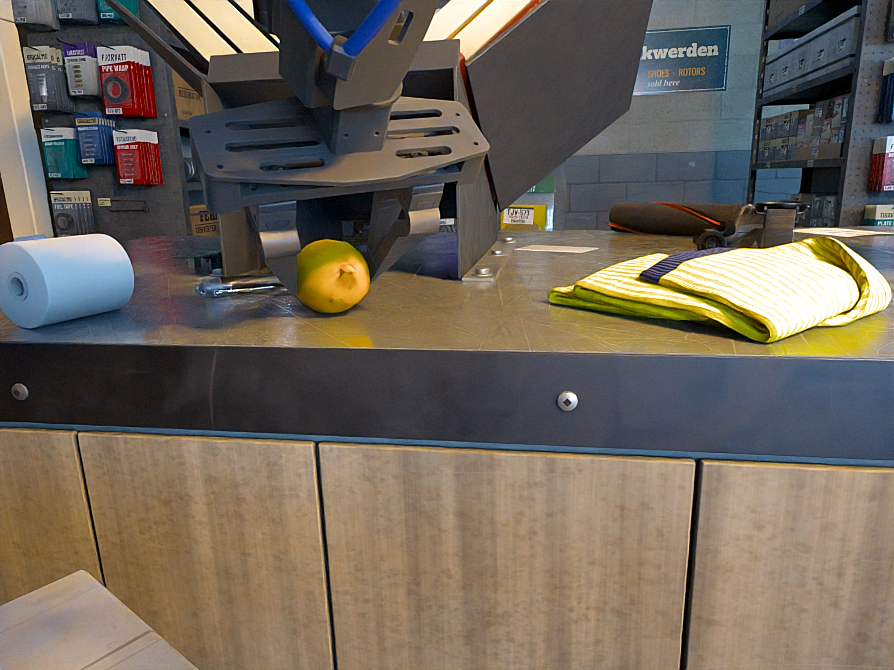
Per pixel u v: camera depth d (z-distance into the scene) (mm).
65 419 371
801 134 2745
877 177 2199
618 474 320
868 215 2265
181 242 981
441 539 348
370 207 802
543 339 335
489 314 400
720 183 4529
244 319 407
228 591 382
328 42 237
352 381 333
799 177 4433
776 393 297
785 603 323
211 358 344
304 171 300
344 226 5086
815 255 395
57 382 366
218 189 292
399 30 268
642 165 4587
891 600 313
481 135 350
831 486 303
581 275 545
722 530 319
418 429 334
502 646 359
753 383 298
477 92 543
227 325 391
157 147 2624
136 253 836
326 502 354
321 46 239
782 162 2928
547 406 318
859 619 318
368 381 332
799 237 797
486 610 354
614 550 332
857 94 2202
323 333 363
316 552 364
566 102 671
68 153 2611
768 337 310
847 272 376
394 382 329
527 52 542
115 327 394
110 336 370
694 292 346
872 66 2173
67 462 379
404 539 352
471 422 328
